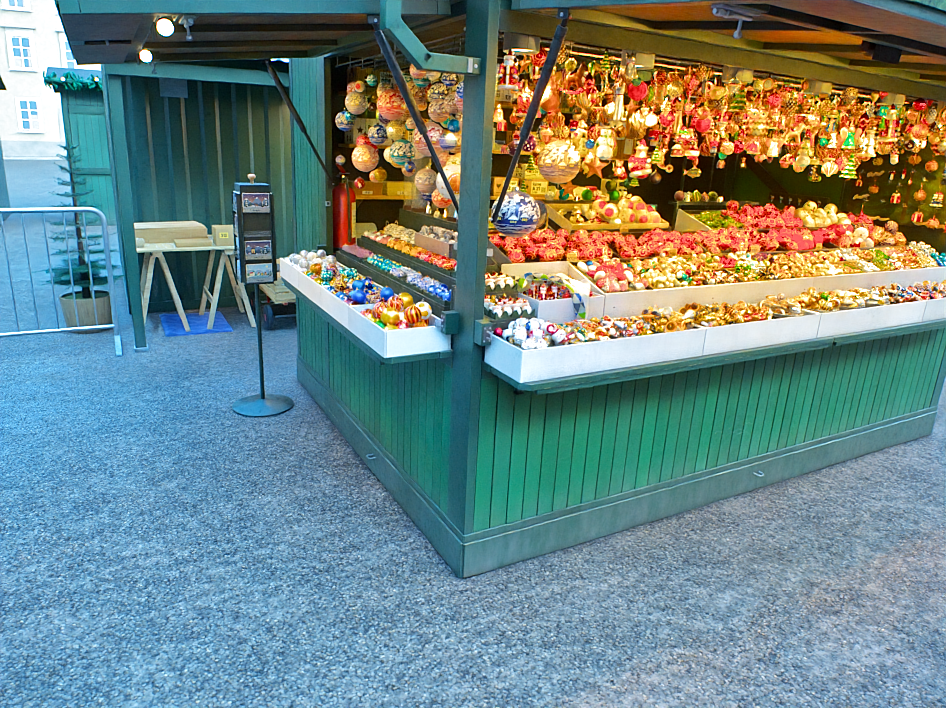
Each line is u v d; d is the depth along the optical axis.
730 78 2.725
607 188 3.290
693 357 2.541
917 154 4.063
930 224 4.015
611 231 3.191
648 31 2.204
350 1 1.964
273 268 3.894
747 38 2.399
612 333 2.391
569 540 2.853
